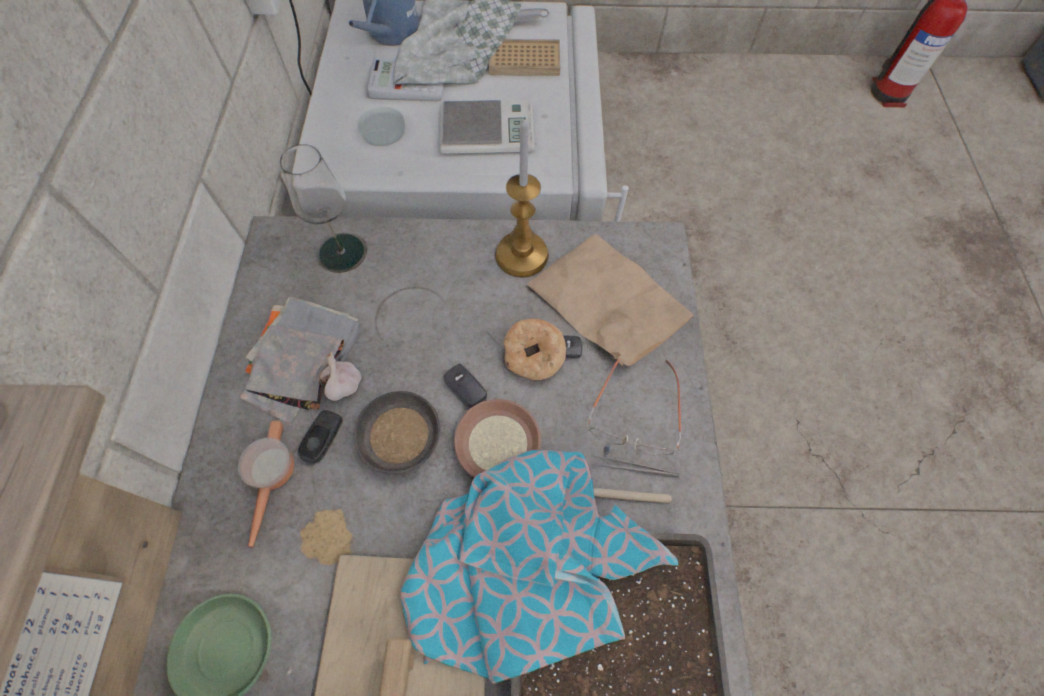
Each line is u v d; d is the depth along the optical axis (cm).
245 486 76.5
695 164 217.7
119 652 63.3
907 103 229.9
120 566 63.3
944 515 159.5
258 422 80.5
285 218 96.7
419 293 90.1
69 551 56.0
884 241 201.7
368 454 78.1
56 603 52.8
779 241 201.6
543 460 74.6
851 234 203.1
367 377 83.6
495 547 67.0
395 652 62.1
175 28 75.6
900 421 171.9
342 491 76.2
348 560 71.0
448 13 116.6
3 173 50.8
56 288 56.7
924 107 231.8
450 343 86.2
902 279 194.6
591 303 88.7
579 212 105.8
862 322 187.1
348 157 104.2
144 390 70.3
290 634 68.6
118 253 66.1
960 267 196.9
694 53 246.2
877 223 205.3
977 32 235.7
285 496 75.9
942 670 142.6
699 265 196.9
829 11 228.9
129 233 67.3
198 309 81.9
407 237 95.0
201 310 82.7
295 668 67.0
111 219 64.3
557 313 88.5
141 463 70.3
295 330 84.6
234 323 87.6
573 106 112.6
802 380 177.8
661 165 217.4
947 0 200.0
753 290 192.5
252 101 97.1
